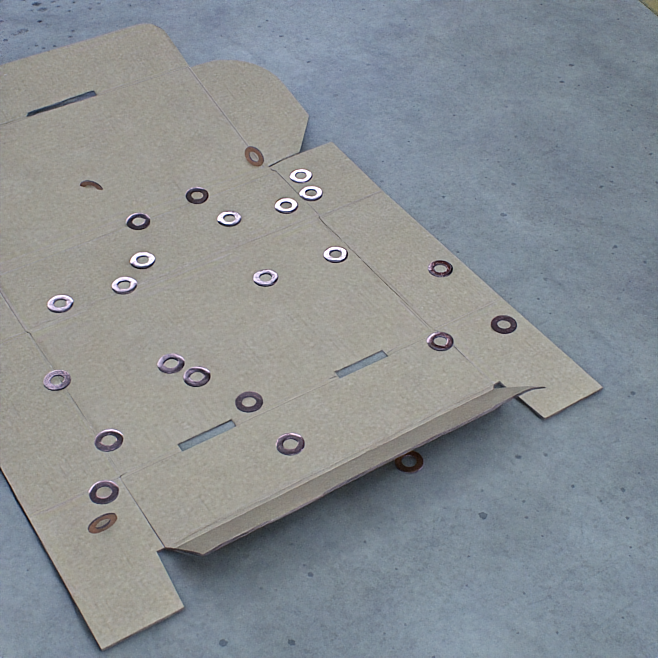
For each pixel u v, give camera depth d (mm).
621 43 1240
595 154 1091
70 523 776
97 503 788
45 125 1066
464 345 900
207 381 871
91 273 962
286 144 1084
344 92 1170
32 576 750
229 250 985
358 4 1303
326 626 723
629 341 907
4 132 1055
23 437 832
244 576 750
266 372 880
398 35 1253
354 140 1108
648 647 712
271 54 1224
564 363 884
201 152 1068
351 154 1092
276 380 874
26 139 1053
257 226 1008
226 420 845
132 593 736
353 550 764
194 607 733
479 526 778
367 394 862
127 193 1028
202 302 937
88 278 958
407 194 1046
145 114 1089
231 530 730
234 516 778
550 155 1090
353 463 790
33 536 773
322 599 737
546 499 795
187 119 1091
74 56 1117
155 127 1080
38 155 1043
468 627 722
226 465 813
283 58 1218
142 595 735
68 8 1297
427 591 741
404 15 1285
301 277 960
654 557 760
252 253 982
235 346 900
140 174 1044
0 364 886
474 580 747
